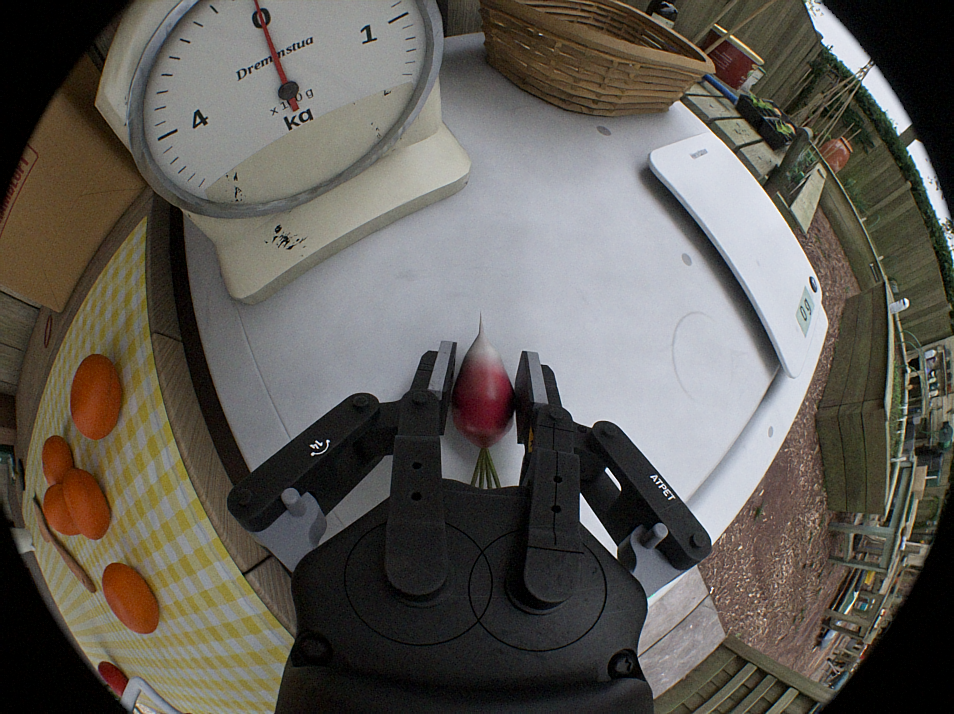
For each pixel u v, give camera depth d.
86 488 0.066
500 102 0.199
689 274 0.179
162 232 0.148
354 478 0.093
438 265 0.166
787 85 0.840
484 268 0.167
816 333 0.193
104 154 0.069
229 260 0.133
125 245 0.125
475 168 0.181
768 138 0.366
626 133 0.205
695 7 0.295
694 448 0.156
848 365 1.004
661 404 0.160
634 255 0.177
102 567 0.067
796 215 0.775
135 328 0.115
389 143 0.134
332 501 0.085
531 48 0.154
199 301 0.152
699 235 0.188
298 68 0.069
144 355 0.113
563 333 0.163
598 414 0.157
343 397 0.149
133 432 0.104
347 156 0.131
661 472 0.153
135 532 0.089
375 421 0.095
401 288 0.162
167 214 0.159
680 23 0.383
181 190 0.078
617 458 0.087
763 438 0.165
